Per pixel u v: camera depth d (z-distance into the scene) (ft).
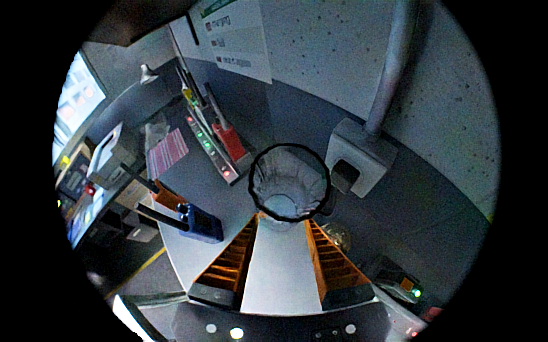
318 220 1.014
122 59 2.073
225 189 1.266
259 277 0.818
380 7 0.245
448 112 0.267
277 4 0.484
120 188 2.033
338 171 0.589
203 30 1.143
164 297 1.099
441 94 0.262
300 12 0.452
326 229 0.819
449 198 0.370
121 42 0.670
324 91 0.675
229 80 1.475
